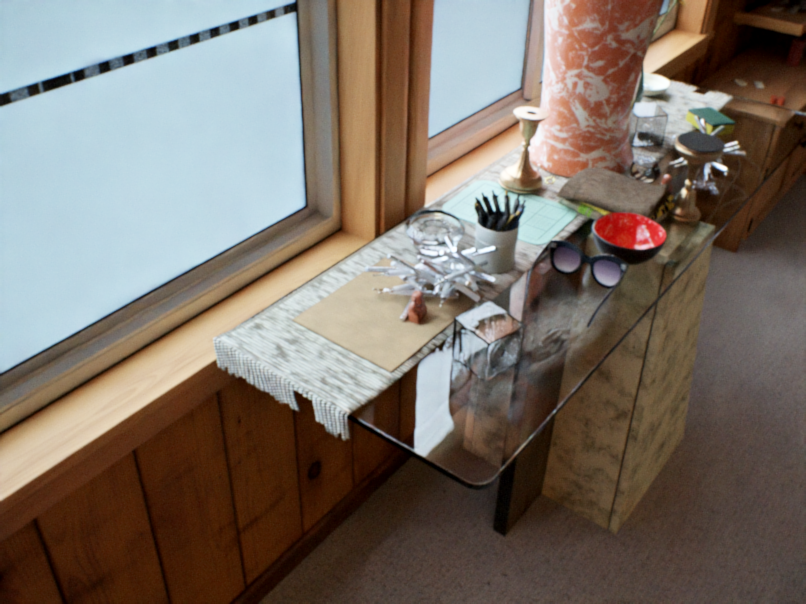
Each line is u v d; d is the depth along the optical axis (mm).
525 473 1916
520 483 1914
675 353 1812
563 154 1819
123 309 1386
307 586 1851
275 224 1623
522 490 1948
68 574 1317
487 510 2038
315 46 1501
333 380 1257
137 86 1246
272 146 1534
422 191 1722
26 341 1258
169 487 1438
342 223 1706
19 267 1200
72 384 1299
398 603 1821
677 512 2047
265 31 1412
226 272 1526
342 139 1594
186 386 1338
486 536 1974
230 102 1409
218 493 1563
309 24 1486
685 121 2097
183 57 1295
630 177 1837
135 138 1279
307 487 1826
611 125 1781
